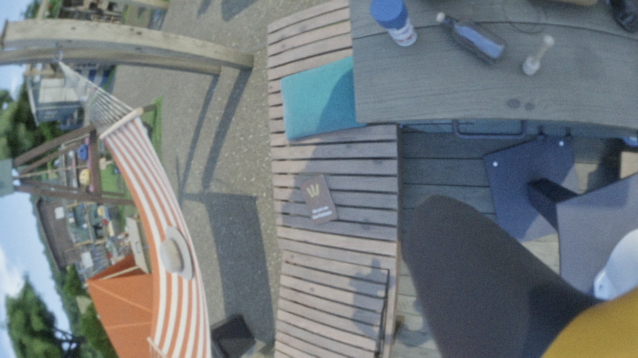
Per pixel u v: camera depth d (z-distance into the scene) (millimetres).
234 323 2057
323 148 1080
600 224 246
